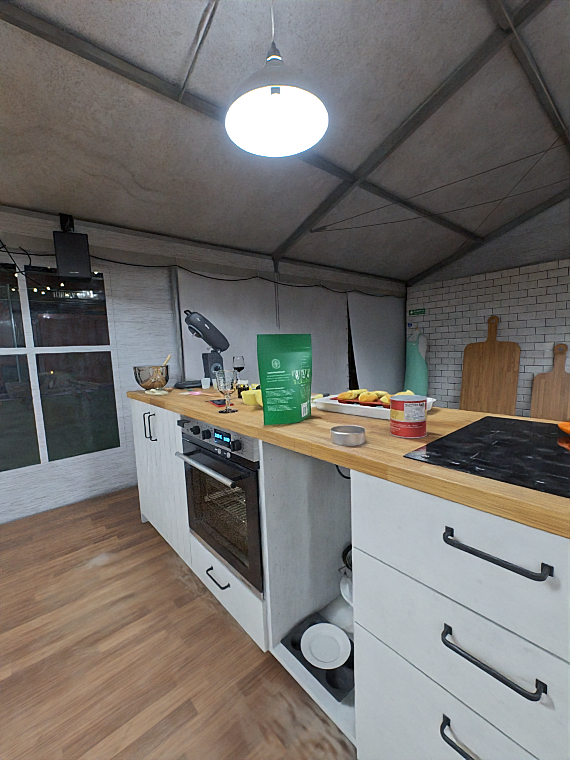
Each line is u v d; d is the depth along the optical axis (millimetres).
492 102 2427
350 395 1245
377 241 3993
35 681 1176
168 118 1937
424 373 4928
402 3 1675
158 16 1478
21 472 2362
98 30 1479
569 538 459
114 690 1133
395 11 1700
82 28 1459
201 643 1300
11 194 2151
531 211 4246
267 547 1116
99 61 1536
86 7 1396
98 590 1616
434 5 1720
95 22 1450
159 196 2466
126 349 2779
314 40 1726
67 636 1359
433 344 5256
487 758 594
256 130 1351
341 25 1694
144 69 1667
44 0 1347
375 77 2008
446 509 604
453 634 619
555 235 4113
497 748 578
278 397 1047
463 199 3583
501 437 805
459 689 621
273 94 1197
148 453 1964
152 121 1928
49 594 1603
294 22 1626
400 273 5218
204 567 1494
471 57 2041
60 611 1493
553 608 494
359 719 833
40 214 2325
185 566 1769
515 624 536
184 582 1647
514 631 538
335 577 1371
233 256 3322
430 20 1784
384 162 2742
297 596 1227
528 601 518
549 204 4103
